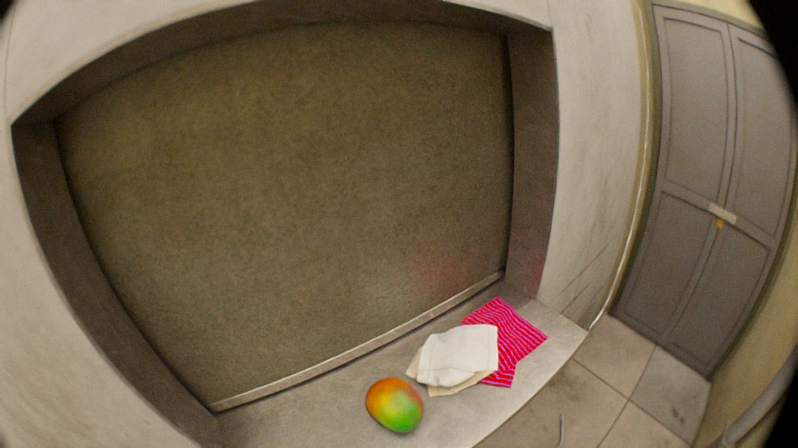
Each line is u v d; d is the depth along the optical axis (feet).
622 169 2.834
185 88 0.957
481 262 2.450
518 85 1.759
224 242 1.332
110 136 0.824
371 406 1.529
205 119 1.069
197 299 1.347
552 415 3.721
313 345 1.869
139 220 1.048
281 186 1.386
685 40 1.658
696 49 1.535
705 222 2.610
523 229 2.263
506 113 1.960
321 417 1.671
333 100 1.342
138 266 1.107
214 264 1.341
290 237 1.513
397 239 1.879
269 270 1.518
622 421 2.971
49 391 0.516
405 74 1.465
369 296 1.946
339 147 1.460
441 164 1.830
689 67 1.889
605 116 2.067
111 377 0.771
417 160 1.728
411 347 2.164
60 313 0.572
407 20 1.261
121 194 0.953
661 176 3.358
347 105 1.388
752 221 1.464
